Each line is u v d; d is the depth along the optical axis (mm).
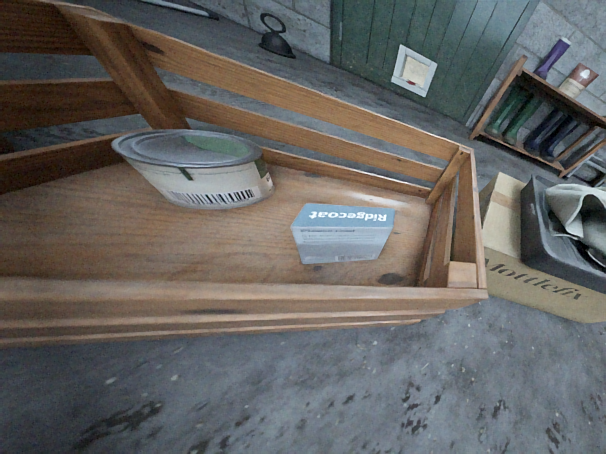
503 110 1168
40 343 143
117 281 75
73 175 240
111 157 264
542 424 258
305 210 210
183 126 302
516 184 466
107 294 71
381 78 1183
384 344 251
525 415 257
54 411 141
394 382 228
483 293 142
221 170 239
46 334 116
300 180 384
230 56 676
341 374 215
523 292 338
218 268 232
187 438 153
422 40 1040
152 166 208
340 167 406
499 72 1127
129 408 153
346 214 228
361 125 333
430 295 124
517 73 898
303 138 344
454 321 311
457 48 1066
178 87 449
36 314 79
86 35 203
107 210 229
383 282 302
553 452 241
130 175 266
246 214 292
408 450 195
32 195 212
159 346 180
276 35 854
